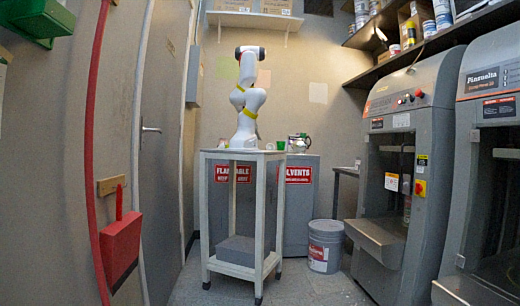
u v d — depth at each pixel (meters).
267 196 1.979
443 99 0.976
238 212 1.946
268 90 2.410
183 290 1.426
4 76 0.269
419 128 1.051
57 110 0.432
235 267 1.414
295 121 2.463
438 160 0.980
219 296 1.408
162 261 1.253
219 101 2.340
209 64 2.310
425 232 0.984
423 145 1.022
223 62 2.330
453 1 1.021
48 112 0.402
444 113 0.979
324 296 1.450
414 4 1.423
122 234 0.658
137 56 0.859
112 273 0.596
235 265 1.441
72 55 0.460
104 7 0.487
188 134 2.029
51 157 0.420
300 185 2.018
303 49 2.451
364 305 1.323
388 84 1.413
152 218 1.133
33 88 0.347
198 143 2.323
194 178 2.327
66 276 0.436
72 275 0.460
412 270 1.015
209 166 1.899
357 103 2.562
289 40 2.424
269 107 2.417
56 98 0.424
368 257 1.445
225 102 2.349
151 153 1.127
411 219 1.075
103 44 0.595
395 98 1.276
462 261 0.719
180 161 1.725
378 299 1.264
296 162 2.006
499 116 0.624
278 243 1.647
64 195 0.465
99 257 0.514
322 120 2.506
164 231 1.332
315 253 1.778
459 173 0.802
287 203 2.006
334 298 1.423
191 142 2.181
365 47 2.458
